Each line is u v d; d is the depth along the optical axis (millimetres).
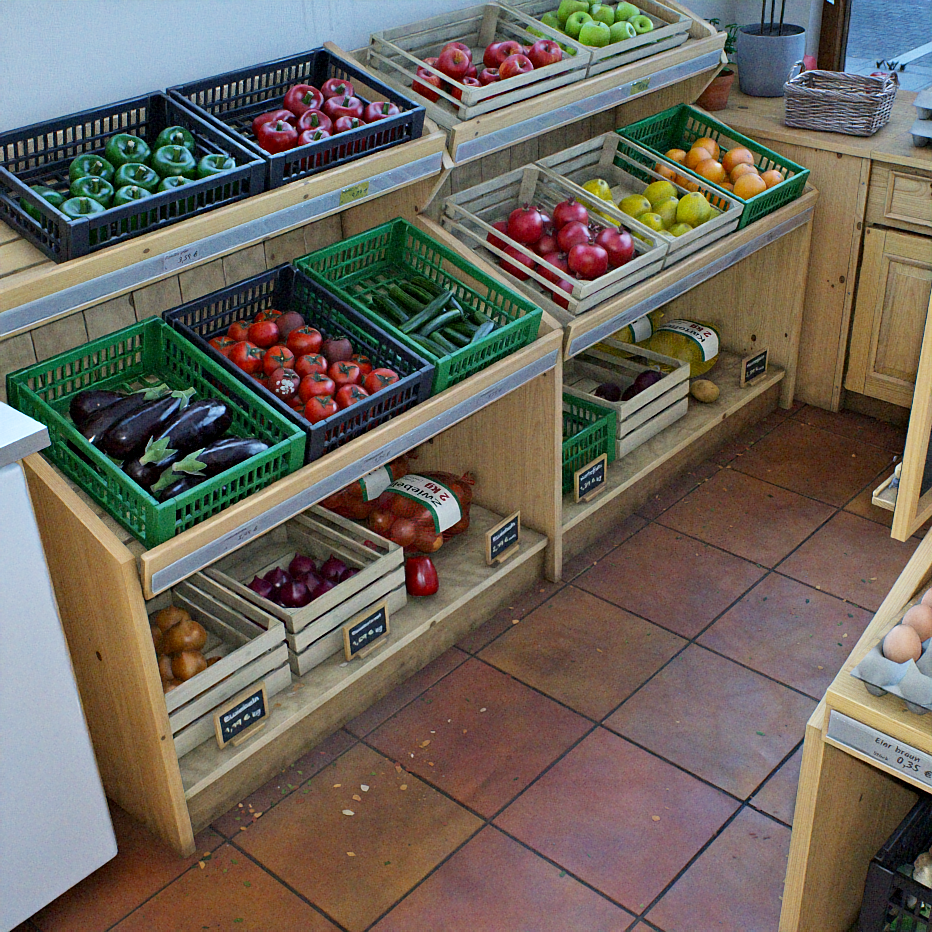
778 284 3437
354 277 2639
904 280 3247
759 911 2116
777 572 2932
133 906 2169
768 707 2540
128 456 2052
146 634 2009
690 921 2104
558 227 2779
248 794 2377
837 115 3269
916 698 1450
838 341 3461
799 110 3319
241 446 2054
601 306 2664
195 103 2497
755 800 2328
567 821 2300
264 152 2257
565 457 3072
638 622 2787
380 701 2594
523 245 2719
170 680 2380
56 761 2033
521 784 2382
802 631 2741
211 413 2099
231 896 2180
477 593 2725
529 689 2610
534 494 2841
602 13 3003
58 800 2063
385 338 2340
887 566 2933
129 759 2236
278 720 2376
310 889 2187
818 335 3496
